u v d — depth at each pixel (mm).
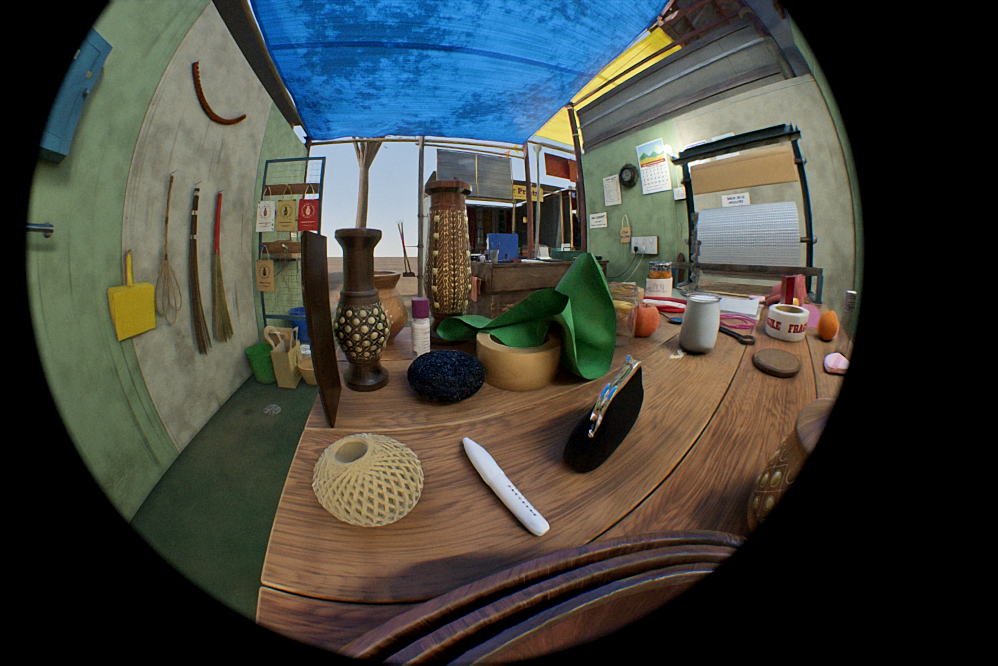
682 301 452
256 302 1528
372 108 2066
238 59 813
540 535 56
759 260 326
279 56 1147
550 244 6942
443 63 1523
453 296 372
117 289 267
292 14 795
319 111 2011
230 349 1070
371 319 229
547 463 118
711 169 547
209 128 795
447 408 203
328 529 58
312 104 1894
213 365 853
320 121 2198
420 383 207
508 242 1984
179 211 679
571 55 1435
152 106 327
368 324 226
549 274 1725
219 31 511
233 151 1103
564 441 138
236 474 423
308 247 160
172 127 503
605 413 107
